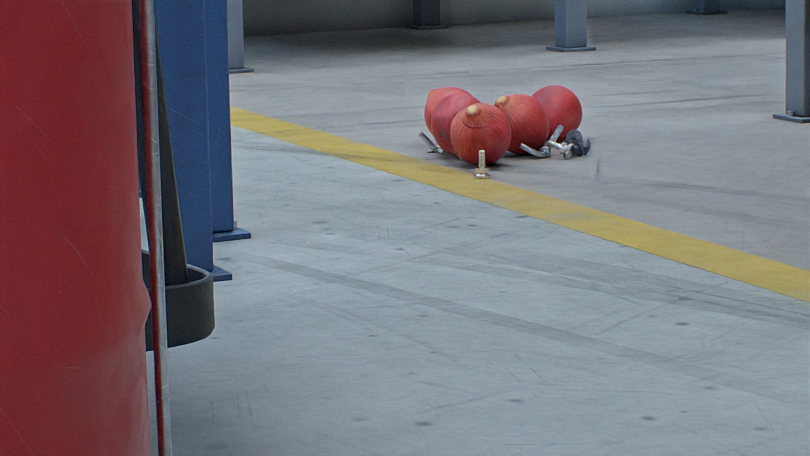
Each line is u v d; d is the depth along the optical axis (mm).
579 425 1313
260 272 1824
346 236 1990
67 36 702
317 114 2951
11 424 694
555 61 3648
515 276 1784
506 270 1811
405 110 2976
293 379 1445
